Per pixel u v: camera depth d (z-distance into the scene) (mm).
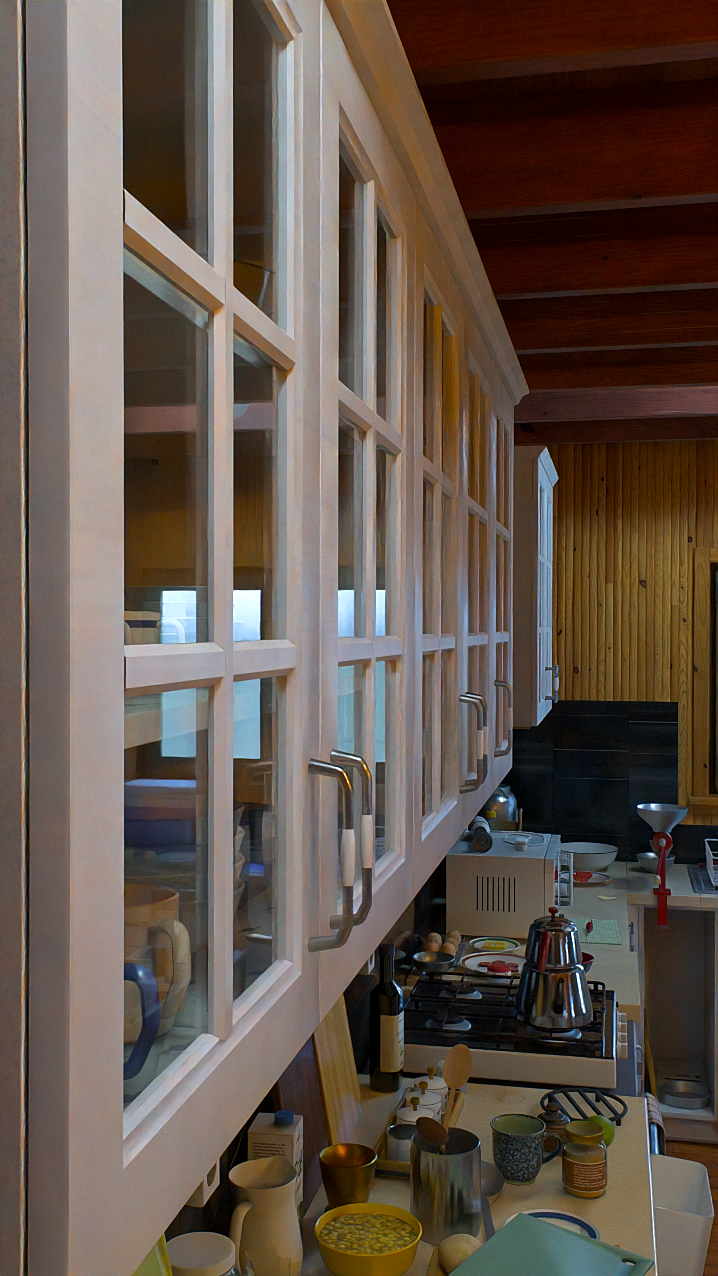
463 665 1760
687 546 4945
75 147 498
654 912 4967
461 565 1732
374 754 1127
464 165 2065
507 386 2396
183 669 630
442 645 1565
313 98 882
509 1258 1754
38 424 497
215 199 690
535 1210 1975
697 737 4924
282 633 848
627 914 4091
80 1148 507
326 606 929
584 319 3067
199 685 666
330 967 948
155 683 592
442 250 1530
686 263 2504
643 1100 2489
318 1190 2089
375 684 1130
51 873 498
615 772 5002
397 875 1237
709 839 4833
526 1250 1780
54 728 497
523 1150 2090
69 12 494
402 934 3286
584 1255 1779
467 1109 2437
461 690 1739
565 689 5049
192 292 653
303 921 865
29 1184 502
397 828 1271
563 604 5045
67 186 494
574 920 3988
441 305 1536
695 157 1988
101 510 524
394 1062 2517
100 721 524
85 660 508
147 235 580
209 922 695
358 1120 2382
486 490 2105
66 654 496
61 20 492
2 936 501
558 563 5048
